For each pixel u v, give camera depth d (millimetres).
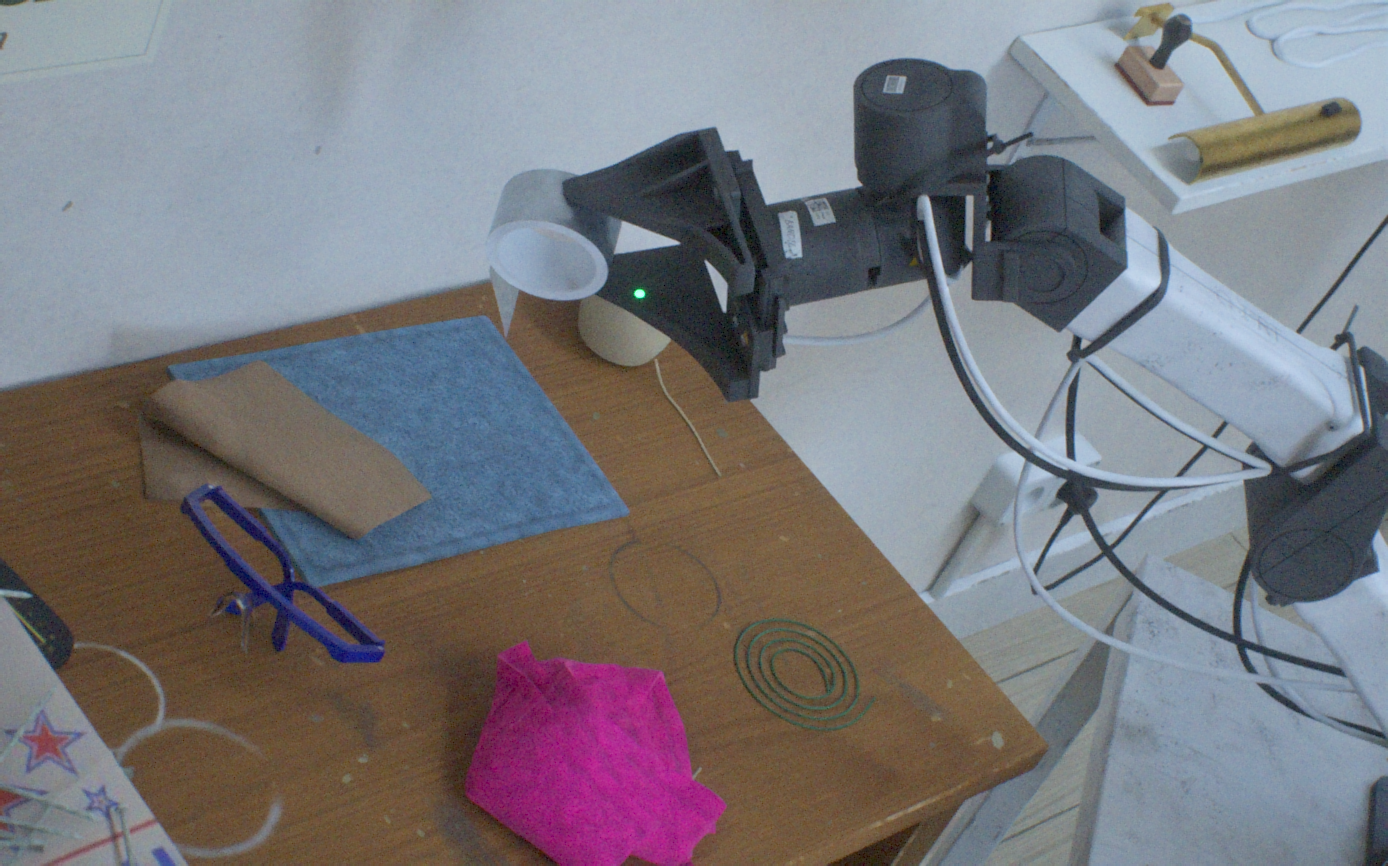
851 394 2506
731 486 1907
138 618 1615
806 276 1475
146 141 1624
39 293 1666
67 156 1590
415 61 1731
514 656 1669
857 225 1478
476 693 1676
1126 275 1479
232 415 1719
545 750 1597
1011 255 1462
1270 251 2903
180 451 1715
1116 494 3161
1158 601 1692
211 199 1704
